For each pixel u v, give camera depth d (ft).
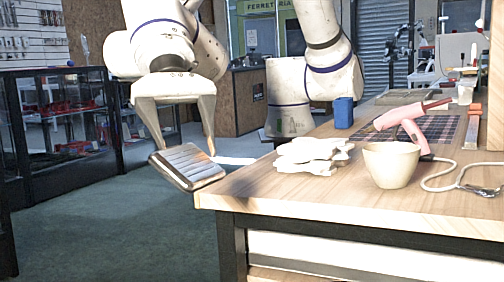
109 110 14.901
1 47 16.479
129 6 2.559
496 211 2.250
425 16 23.964
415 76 17.169
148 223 10.698
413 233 2.384
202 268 8.301
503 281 2.435
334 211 2.456
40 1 17.815
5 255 8.320
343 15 25.663
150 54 2.428
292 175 3.071
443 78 12.364
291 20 27.036
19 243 10.047
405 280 2.634
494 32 3.295
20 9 17.095
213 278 7.926
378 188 2.692
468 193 2.528
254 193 2.727
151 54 2.430
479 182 2.711
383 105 6.367
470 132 3.895
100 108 14.633
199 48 2.826
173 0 2.601
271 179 3.004
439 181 2.767
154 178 14.668
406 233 2.399
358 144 3.928
